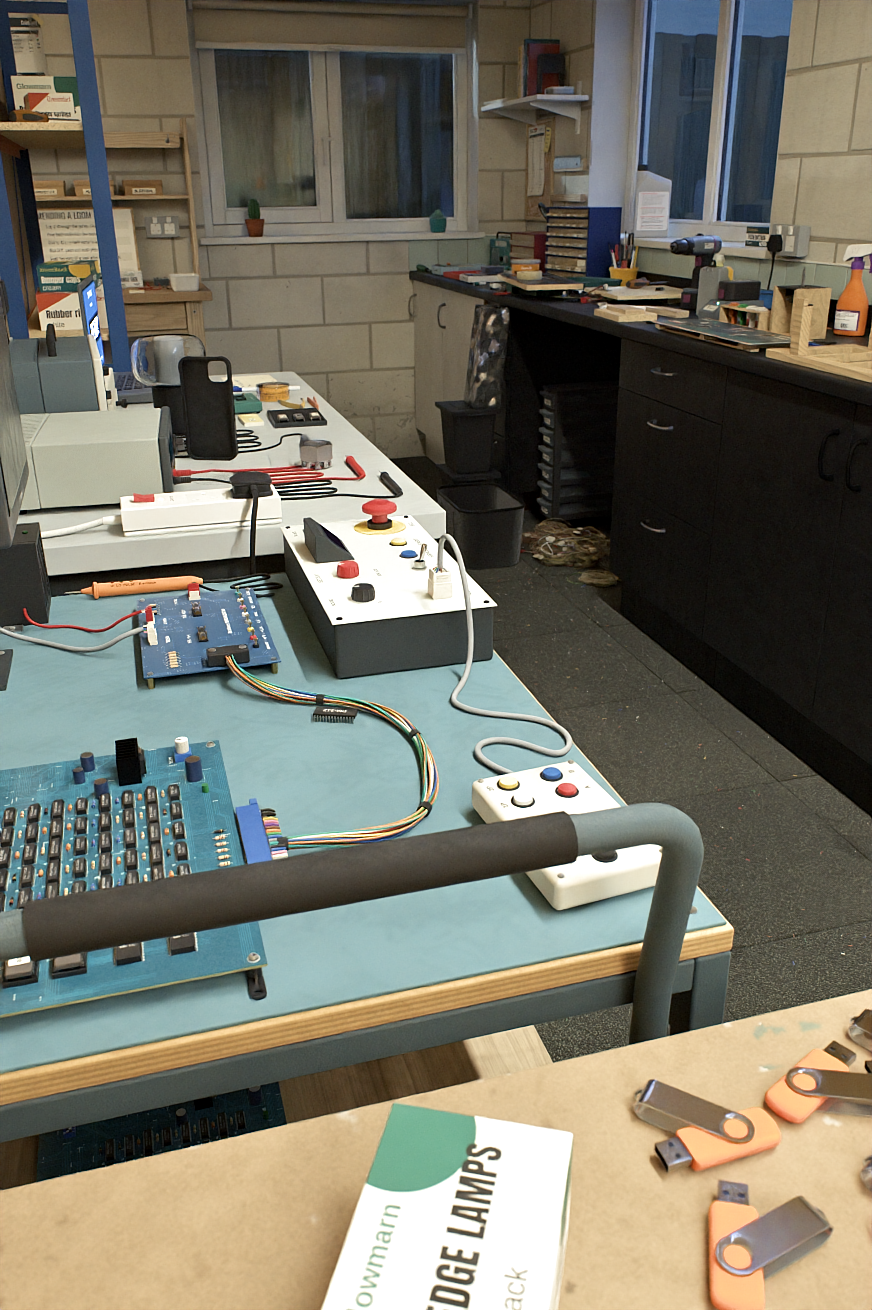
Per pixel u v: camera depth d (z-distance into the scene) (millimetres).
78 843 711
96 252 4677
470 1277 347
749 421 2537
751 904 2067
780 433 2422
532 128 5012
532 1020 637
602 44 4337
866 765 2347
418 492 1439
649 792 2453
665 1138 459
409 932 650
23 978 592
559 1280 387
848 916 2030
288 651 1048
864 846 2244
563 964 628
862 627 2224
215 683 982
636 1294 394
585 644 3250
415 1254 355
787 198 3237
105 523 1278
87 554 1251
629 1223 421
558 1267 374
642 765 2568
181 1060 576
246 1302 393
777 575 2501
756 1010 1802
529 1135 399
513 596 3639
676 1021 695
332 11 4730
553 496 4189
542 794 746
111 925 477
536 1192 377
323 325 5173
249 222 4906
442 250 5186
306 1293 396
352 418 5383
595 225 4171
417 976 614
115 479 1356
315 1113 979
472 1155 391
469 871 520
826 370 2259
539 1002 633
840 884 2123
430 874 515
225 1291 397
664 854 575
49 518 1343
